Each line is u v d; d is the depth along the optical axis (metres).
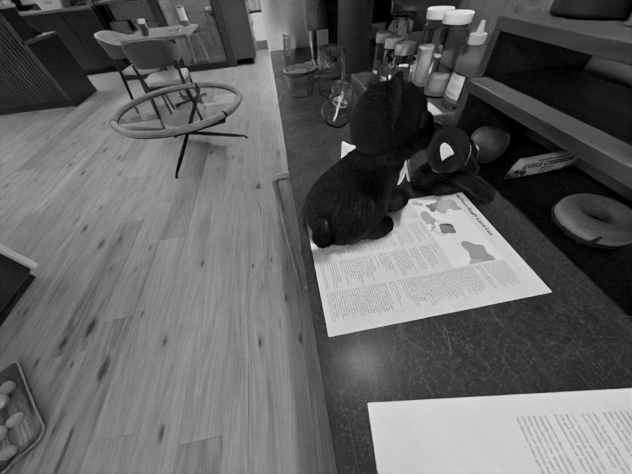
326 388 0.245
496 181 0.441
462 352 0.259
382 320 0.286
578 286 0.299
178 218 1.700
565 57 0.448
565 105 0.345
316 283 0.325
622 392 0.228
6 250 1.247
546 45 0.426
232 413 0.937
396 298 0.303
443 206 0.406
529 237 0.353
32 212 1.848
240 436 0.890
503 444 0.209
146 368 1.064
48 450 0.898
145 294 1.311
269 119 2.688
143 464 0.856
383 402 0.234
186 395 0.987
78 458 0.877
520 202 0.401
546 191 0.415
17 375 1.058
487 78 0.433
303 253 0.360
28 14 3.696
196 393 0.989
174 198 1.853
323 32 1.187
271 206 1.722
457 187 0.406
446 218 0.387
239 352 1.084
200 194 1.866
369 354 0.263
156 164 2.202
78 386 1.034
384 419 0.225
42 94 3.197
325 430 0.886
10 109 3.278
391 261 0.340
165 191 1.920
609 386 0.232
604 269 0.312
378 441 0.216
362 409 0.232
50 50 3.097
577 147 0.289
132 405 0.976
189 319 1.202
